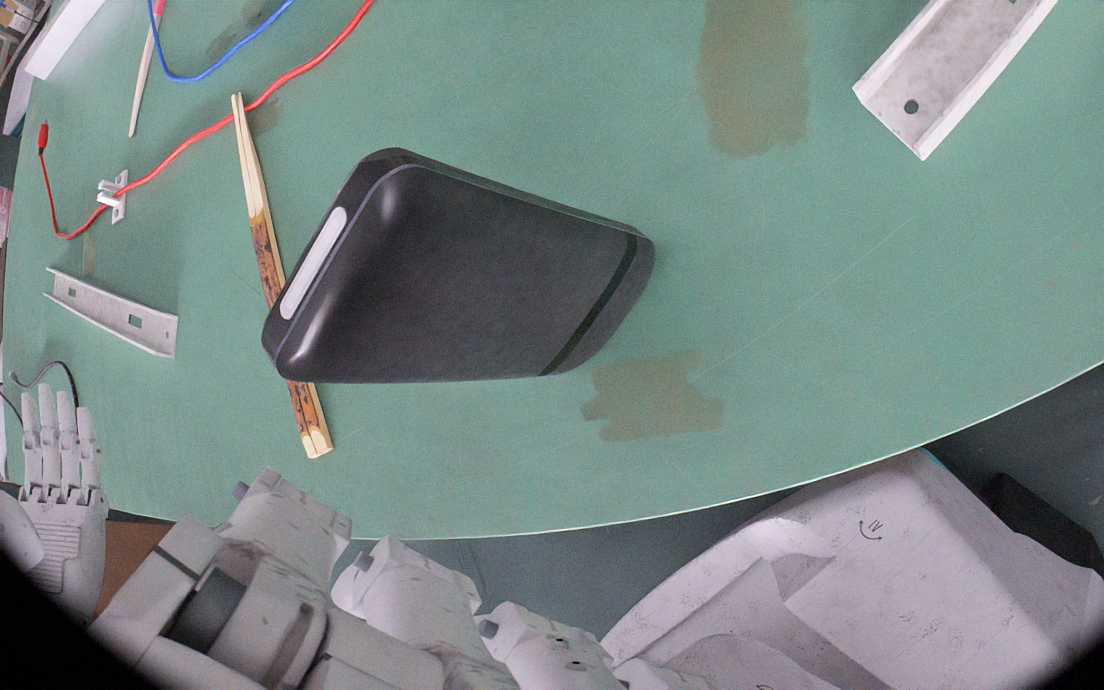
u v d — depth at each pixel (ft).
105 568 3.332
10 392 1.799
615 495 0.672
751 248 0.723
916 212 0.646
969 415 0.531
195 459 1.047
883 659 1.238
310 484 0.885
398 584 0.208
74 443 1.017
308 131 1.200
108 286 1.474
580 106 0.913
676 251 0.766
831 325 0.644
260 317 1.086
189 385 1.133
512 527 0.709
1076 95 0.596
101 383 1.349
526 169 0.918
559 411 0.751
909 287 0.619
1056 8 0.639
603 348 0.760
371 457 0.852
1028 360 0.523
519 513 0.714
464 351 0.529
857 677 1.395
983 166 0.626
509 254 0.516
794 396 0.631
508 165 0.935
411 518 0.778
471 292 0.498
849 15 0.770
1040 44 0.636
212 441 1.038
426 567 0.249
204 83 1.506
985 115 0.644
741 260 0.723
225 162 1.324
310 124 1.205
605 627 2.691
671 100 0.848
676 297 0.743
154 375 1.216
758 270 0.709
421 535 0.759
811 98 0.756
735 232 0.740
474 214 0.469
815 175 0.719
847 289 0.651
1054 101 0.607
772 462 0.609
